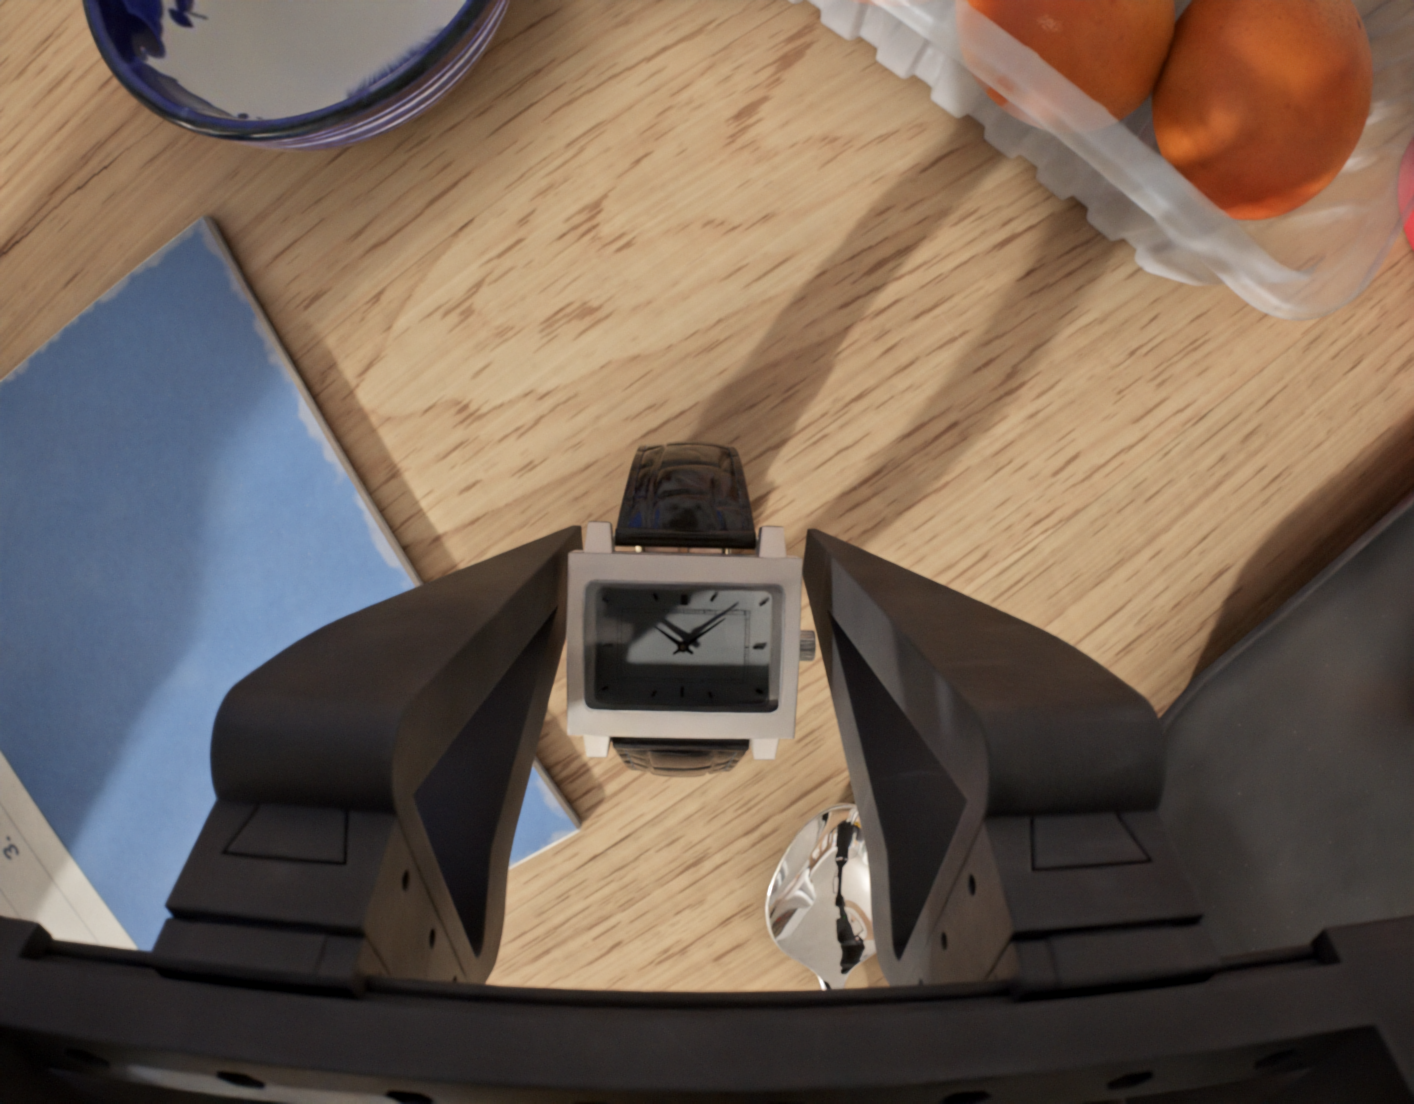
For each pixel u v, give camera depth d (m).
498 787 0.108
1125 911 0.066
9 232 0.167
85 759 0.180
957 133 0.174
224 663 0.179
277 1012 0.057
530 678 0.120
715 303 0.177
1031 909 0.066
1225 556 0.190
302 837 0.068
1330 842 0.195
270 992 0.058
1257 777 0.191
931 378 0.181
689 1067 0.056
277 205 0.170
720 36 0.170
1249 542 0.189
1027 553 0.187
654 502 0.132
